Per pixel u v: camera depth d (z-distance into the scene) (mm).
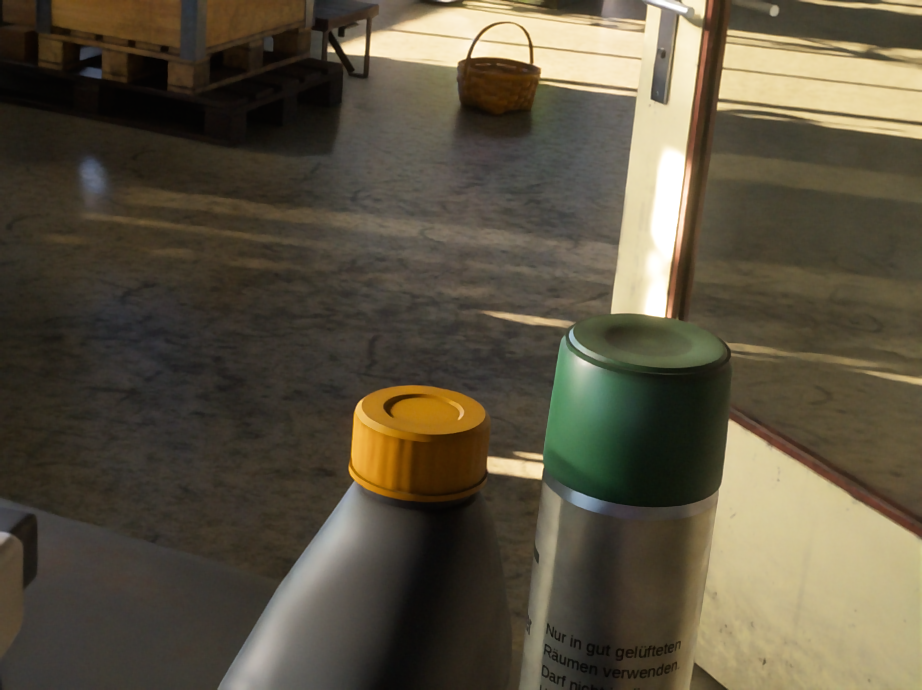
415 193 5451
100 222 4927
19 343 4048
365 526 493
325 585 487
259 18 6060
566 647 653
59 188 5194
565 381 631
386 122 6253
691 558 642
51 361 3965
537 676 667
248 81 6064
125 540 912
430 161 5814
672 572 639
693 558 643
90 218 4953
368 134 6075
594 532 633
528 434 3804
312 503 3412
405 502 492
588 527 634
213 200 5209
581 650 649
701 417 620
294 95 6111
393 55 7316
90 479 3429
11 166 5364
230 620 846
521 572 3221
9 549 354
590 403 621
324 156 5764
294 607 487
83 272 4532
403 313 4443
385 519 491
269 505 3389
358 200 5331
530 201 5473
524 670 678
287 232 4982
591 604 642
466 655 494
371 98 6573
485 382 4060
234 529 3285
